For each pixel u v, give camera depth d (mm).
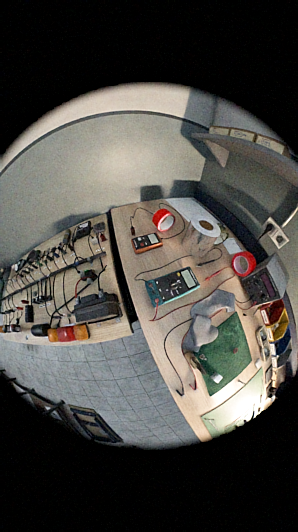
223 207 491
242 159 194
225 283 345
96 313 219
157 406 445
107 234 501
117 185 484
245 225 412
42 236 488
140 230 481
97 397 461
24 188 168
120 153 311
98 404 384
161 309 309
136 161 381
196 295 328
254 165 160
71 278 378
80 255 438
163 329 277
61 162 210
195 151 353
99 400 434
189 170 493
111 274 390
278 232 203
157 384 649
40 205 321
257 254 367
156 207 594
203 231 301
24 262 390
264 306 248
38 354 588
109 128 161
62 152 167
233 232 496
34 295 305
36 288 339
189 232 349
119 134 209
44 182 236
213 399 107
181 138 270
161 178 524
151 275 367
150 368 768
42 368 469
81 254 441
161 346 250
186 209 593
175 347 246
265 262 249
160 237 457
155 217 416
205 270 375
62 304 318
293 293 156
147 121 163
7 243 277
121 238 456
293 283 160
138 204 616
